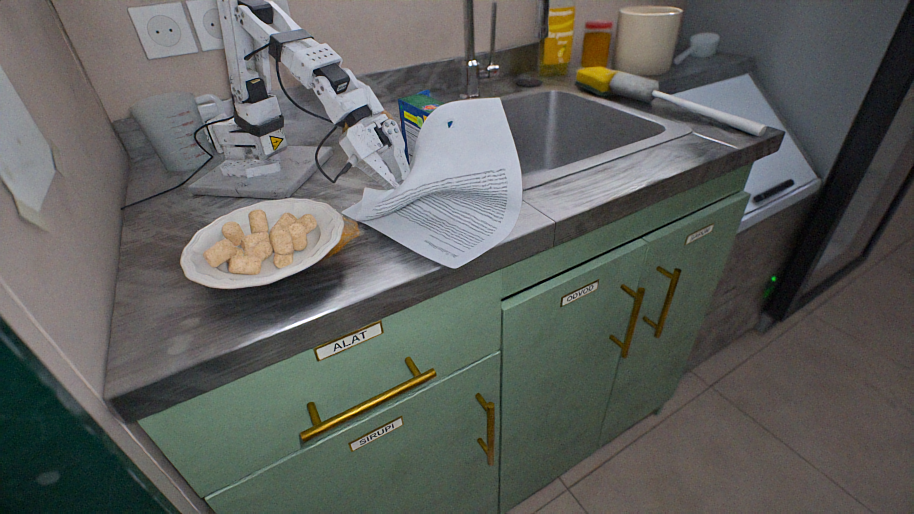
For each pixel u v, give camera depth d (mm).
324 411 534
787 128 1199
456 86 1085
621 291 774
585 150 1008
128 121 779
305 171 686
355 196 641
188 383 399
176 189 691
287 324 429
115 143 764
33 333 313
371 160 533
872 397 1318
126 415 383
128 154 820
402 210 596
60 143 503
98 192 576
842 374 1392
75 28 698
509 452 861
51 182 440
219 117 682
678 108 890
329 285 476
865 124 1075
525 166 1097
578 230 592
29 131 426
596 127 959
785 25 1153
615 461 1203
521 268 625
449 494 817
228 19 537
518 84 1067
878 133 1058
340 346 494
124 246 560
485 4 1040
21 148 396
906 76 979
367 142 527
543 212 580
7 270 310
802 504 1084
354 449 599
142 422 413
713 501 1104
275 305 453
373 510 706
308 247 524
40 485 332
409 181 497
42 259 366
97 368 392
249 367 426
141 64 765
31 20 552
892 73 998
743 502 1097
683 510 1090
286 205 564
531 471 967
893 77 999
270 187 644
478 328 612
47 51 573
